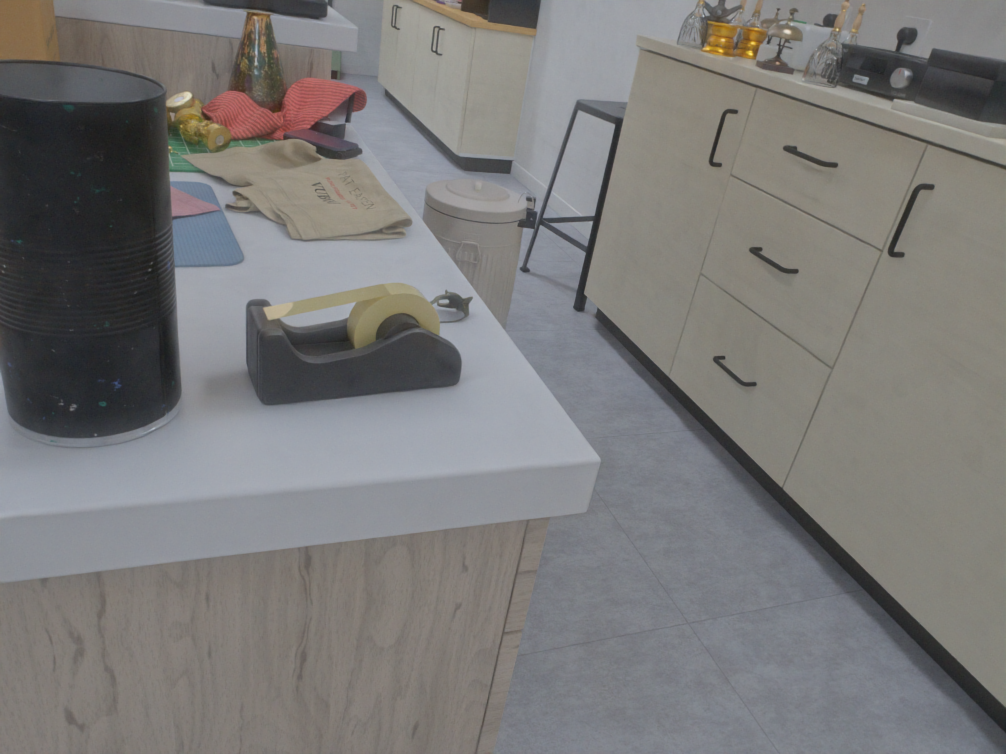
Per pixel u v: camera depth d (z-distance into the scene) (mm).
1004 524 1243
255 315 512
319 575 510
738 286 1828
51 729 498
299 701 567
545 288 2779
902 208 1399
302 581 507
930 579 1373
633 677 1295
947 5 1751
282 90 1133
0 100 353
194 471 446
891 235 1423
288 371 509
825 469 1594
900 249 1406
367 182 897
